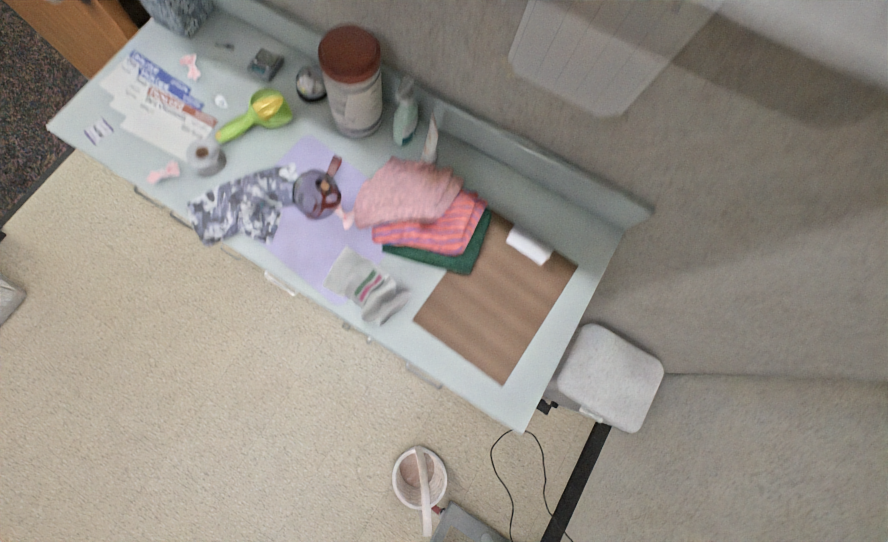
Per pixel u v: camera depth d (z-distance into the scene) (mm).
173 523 1422
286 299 1634
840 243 538
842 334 688
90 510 1432
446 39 617
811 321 704
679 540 927
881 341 651
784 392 894
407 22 632
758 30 388
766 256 632
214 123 797
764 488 817
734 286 739
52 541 1406
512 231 733
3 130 1833
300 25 766
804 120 434
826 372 809
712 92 463
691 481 987
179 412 1519
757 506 810
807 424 810
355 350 1582
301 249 729
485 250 731
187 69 835
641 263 845
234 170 774
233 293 1640
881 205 465
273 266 724
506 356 682
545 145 698
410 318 701
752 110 455
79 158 1797
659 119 531
